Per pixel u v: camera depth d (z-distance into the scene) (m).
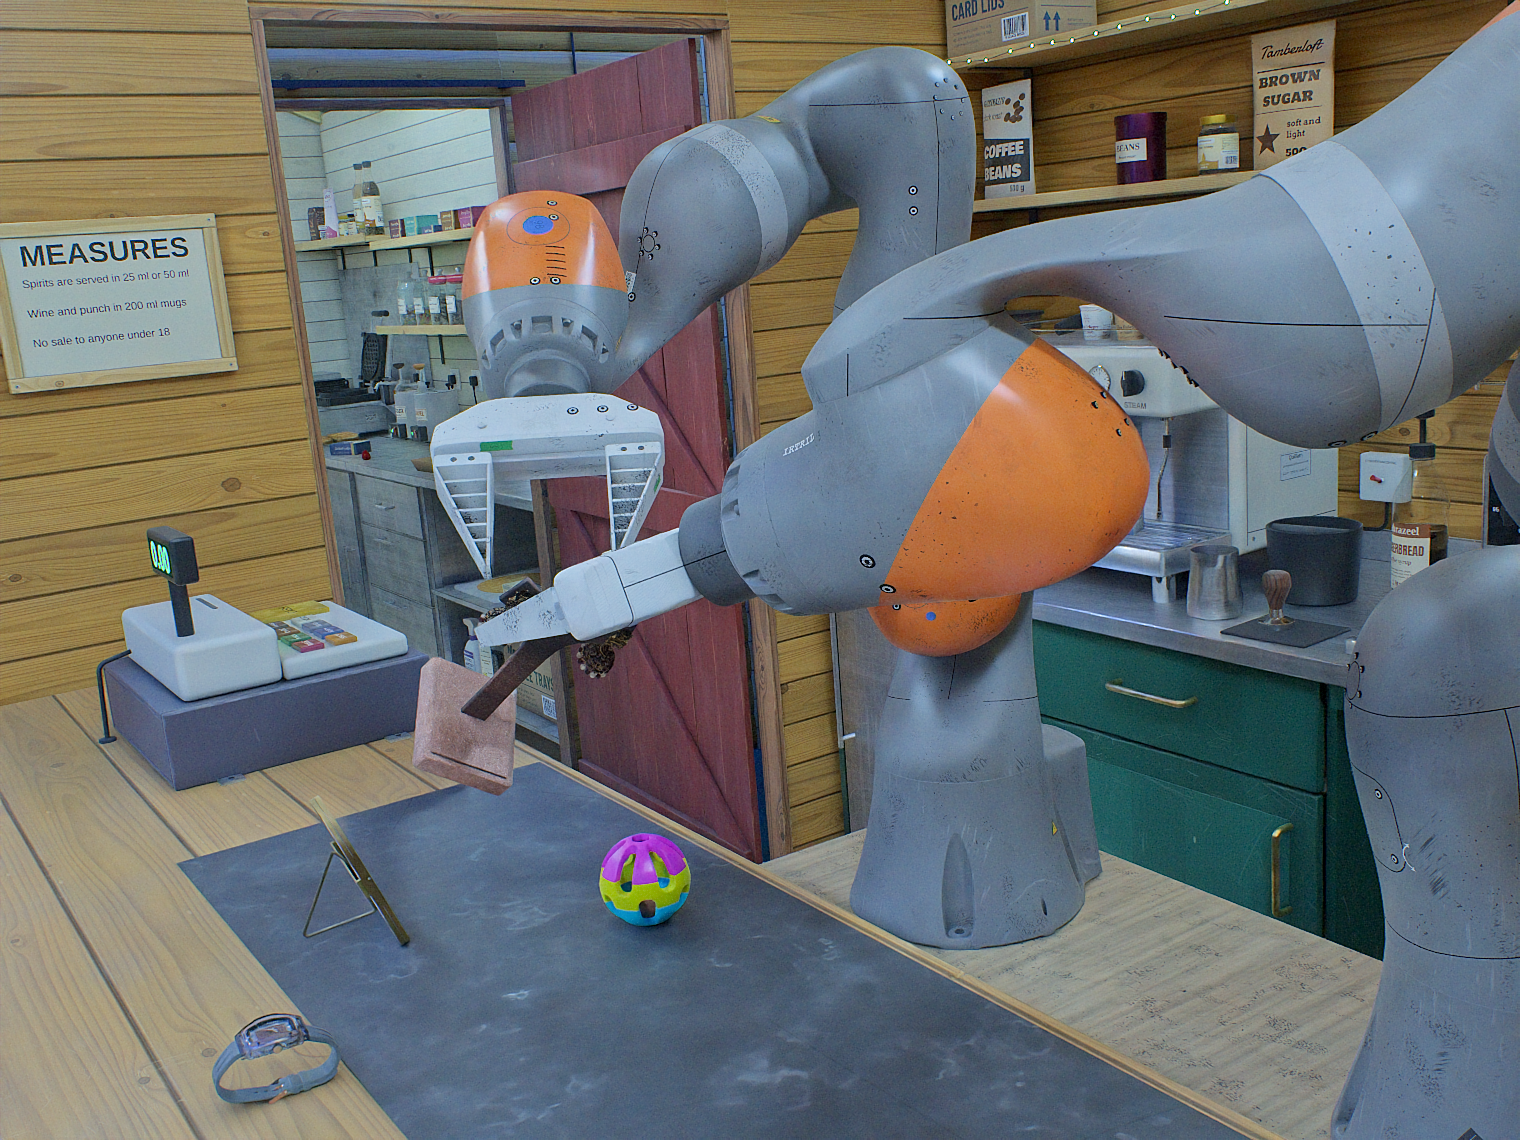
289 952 1.358
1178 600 2.567
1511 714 0.902
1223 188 2.700
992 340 0.676
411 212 6.212
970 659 1.475
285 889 1.501
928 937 1.430
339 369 7.138
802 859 1.661
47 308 2.275
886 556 0.699
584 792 1.711
